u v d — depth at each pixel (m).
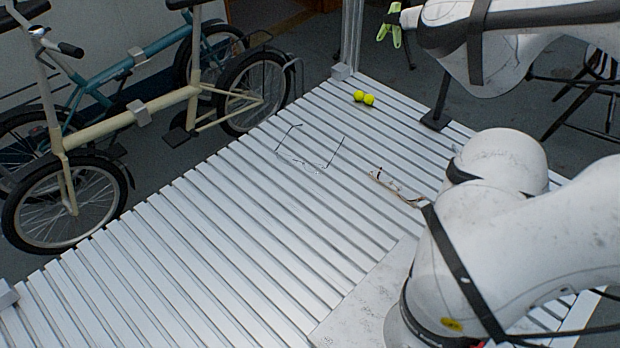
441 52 0.544
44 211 2.024
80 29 2.069
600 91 2.278
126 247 0.859
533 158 0.452
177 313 0.774
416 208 0.917
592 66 1.947
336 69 1.191
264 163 1.004
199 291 0.789
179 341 0.728
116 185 1.831
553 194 0.361
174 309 0.780
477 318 0.366
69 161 1.604
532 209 0.364
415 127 1.072
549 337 0.366
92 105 2.321
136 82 2.443
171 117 2.471
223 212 0.922
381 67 2.741
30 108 1.770
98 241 0.871
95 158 1.685
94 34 2.129
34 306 0.779
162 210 0.920
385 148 1.040
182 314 0.760
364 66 2.754
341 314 0.734
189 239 0.867
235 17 3.235
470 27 0.498
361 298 0.753
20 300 0.788
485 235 0.375
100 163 1.702
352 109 1.127
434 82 2.616
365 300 0.750
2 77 1.938
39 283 0.811
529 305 0.369
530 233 0.358
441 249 0.388
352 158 1.006
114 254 0.849
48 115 1.459
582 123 2.327
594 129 2.292
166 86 2.600
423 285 0.390
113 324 0.752
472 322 0.370
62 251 1.801
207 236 0.871
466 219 0.397
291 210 0.909
